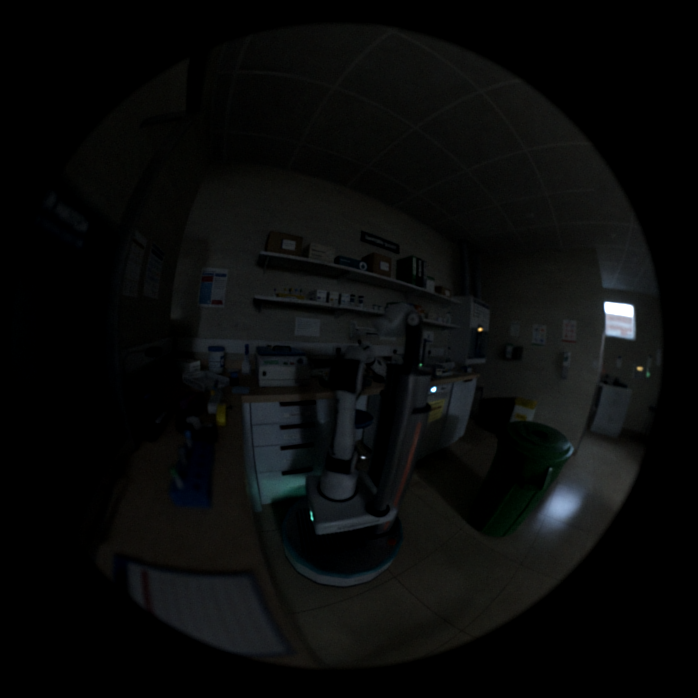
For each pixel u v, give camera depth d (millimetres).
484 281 2543
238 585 107
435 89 319
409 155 1017
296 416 1046
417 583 453
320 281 1628
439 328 2377
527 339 1938
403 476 645
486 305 2358
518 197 979
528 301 1898
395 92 435
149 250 661
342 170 1332
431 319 2017
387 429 718
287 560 640
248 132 788
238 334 1397
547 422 1516
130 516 127
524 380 1948
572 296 1254
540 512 588
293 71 289
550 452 526
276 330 1522
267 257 1216
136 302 640
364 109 627
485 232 1827
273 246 1206
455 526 830
